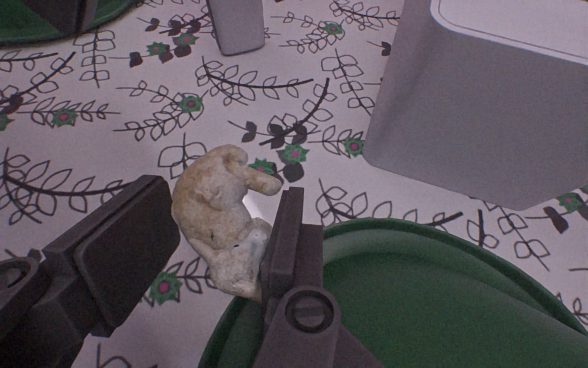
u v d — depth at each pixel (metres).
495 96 0.125
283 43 0.266
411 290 0.119
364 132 0.224
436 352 0.088
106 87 0.232
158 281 0.167
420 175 0.199
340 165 0.209
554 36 0.109
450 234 0.178
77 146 0.205
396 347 0.094
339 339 0.051
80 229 0.063
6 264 0.056
